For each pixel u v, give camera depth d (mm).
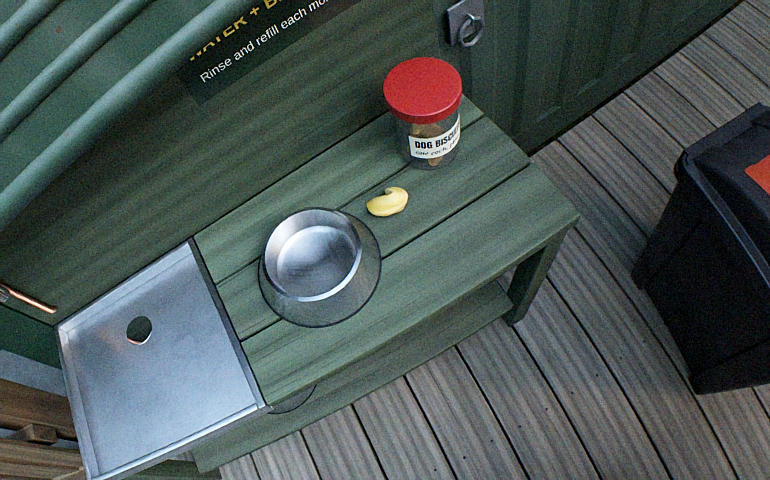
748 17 615
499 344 903
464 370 932
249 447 1022
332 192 748
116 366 901
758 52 593
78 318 975
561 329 826
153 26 381
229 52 582
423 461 913
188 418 777
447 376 950
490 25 635
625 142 830
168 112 639
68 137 426
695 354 583
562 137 941
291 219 719
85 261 853
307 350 678
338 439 1042
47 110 404
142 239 848
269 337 720
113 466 820
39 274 846
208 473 1110
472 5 589
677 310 617
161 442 787
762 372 377
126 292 947
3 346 1022
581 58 743
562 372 797
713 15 680
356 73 659
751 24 608
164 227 838
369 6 562
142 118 636
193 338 831
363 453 997
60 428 1100
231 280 797
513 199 569
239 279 789
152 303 910
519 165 577
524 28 658
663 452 603
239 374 757
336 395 958
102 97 413
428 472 897
